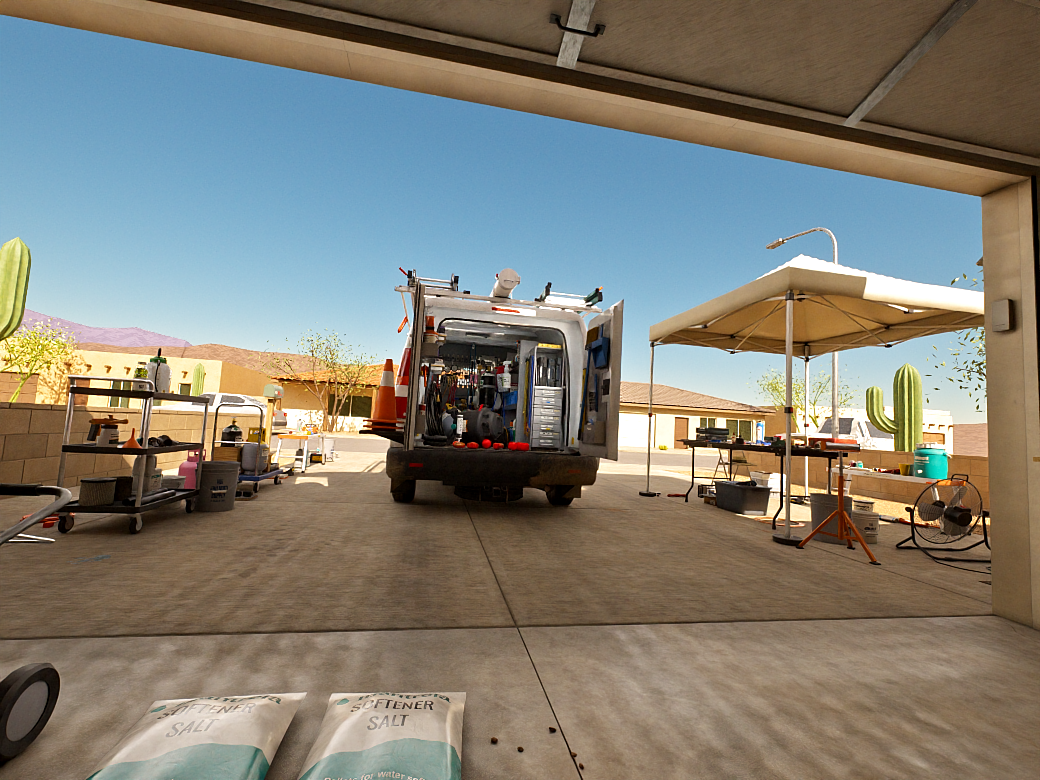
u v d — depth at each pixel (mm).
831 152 2124
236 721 1006
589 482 4065
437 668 1459
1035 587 2089
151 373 3289
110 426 2887
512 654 1576
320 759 913
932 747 1209
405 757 918
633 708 1306
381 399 3235
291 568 2328
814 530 3401
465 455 3847
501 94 1873
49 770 969
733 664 1594
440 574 2367
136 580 2051
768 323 6044
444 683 1377
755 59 1660
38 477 3866
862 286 3847
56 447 4031
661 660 1594
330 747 939
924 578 2804
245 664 1419
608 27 1562
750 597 2286
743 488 4787
